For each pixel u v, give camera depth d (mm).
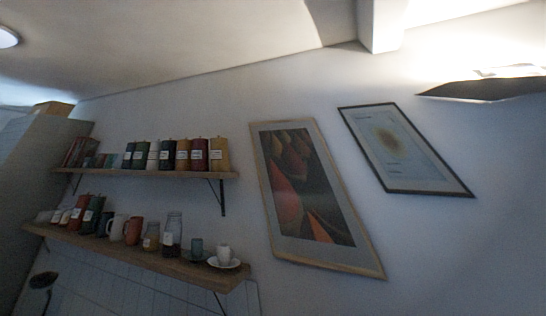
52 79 1739
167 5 914
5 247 1140
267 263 727
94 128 1828
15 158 1341
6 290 1077
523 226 540
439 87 740
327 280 637
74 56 1360
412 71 907
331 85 1042
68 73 1619
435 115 772
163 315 764
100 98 2148
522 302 478
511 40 811
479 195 606
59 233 1051
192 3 901
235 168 999
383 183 707
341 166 807
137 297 840
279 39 1154
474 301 506
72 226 1097
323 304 611
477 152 662
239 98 1270
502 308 485
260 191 884
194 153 1013
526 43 783
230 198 922
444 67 859
